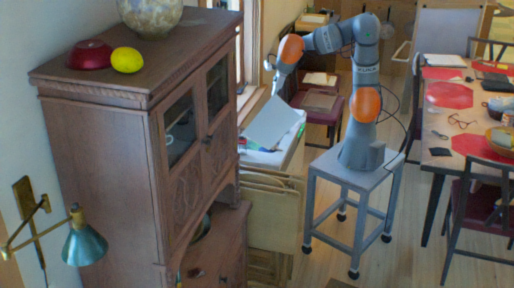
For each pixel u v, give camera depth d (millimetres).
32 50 1466
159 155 1515
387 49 5666
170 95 1507
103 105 1429
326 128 4672
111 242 1721
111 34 1733
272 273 2910
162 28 1633
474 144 2926
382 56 5721
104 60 1459
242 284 2674
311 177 2883
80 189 1637
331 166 2843
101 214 1667
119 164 1534
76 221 1462
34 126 1527
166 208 1637
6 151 1429
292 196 2485
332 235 3355
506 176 2518
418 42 4577
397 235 3367
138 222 1635
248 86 3907
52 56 1556
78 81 1389
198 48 1624
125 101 1410
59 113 1503
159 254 1681
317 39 2533
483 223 2786
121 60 1387
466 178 2626
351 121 2805
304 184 2604
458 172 2694
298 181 2604
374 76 2586
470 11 4456
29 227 1573
